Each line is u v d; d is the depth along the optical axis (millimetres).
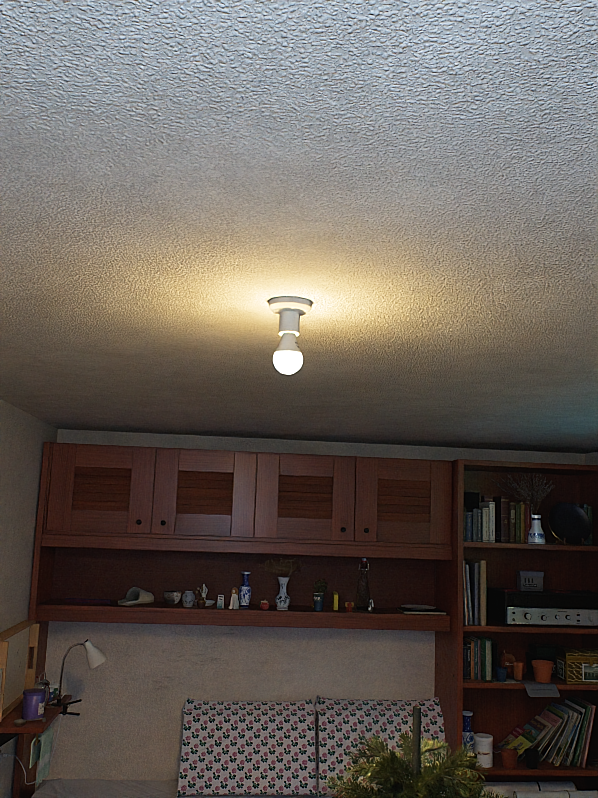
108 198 1072
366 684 4093
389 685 4104
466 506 4110
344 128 856
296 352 1515
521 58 716
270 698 4035
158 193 1049
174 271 1383
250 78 766
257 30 690
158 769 3930
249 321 1716
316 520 3881
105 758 3914
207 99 807
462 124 838
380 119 834
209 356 2109
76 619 3727
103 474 3815
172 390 2710
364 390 2560
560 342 1800
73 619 3725
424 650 4149
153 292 1519
